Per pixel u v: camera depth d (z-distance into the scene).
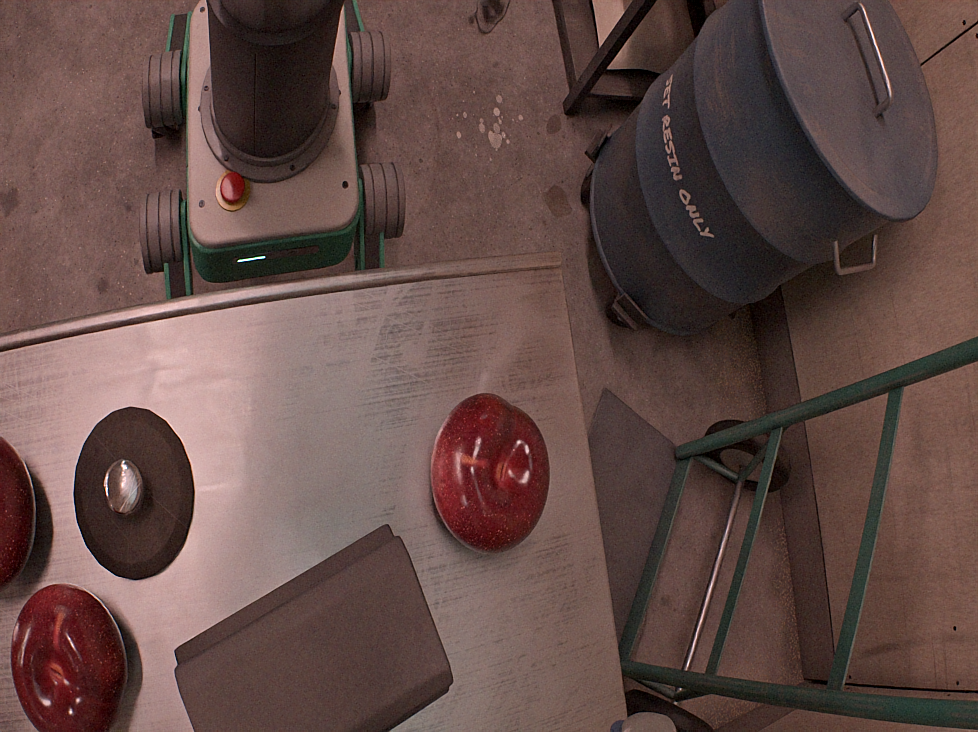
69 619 0.237
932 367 0.832
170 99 0.858
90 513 0.278
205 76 0.808
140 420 0.294
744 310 1.608
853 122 0.871
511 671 0.355
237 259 0.842
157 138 1.120
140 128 1.137
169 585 0.296
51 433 0.281
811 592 1.490
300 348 0.338
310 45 0.659
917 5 1.028
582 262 1.455
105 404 0.295
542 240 1.427
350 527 0.335
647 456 1.441
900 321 1.188
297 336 0.338
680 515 1.460
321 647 0.288
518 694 0.355
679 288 1.235
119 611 0.284
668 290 1.256
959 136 1.000
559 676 0.365
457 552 0.354
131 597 0.288
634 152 1.195
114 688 0.249
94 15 1.116
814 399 1.065
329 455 0.336
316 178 0.857
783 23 0.846
